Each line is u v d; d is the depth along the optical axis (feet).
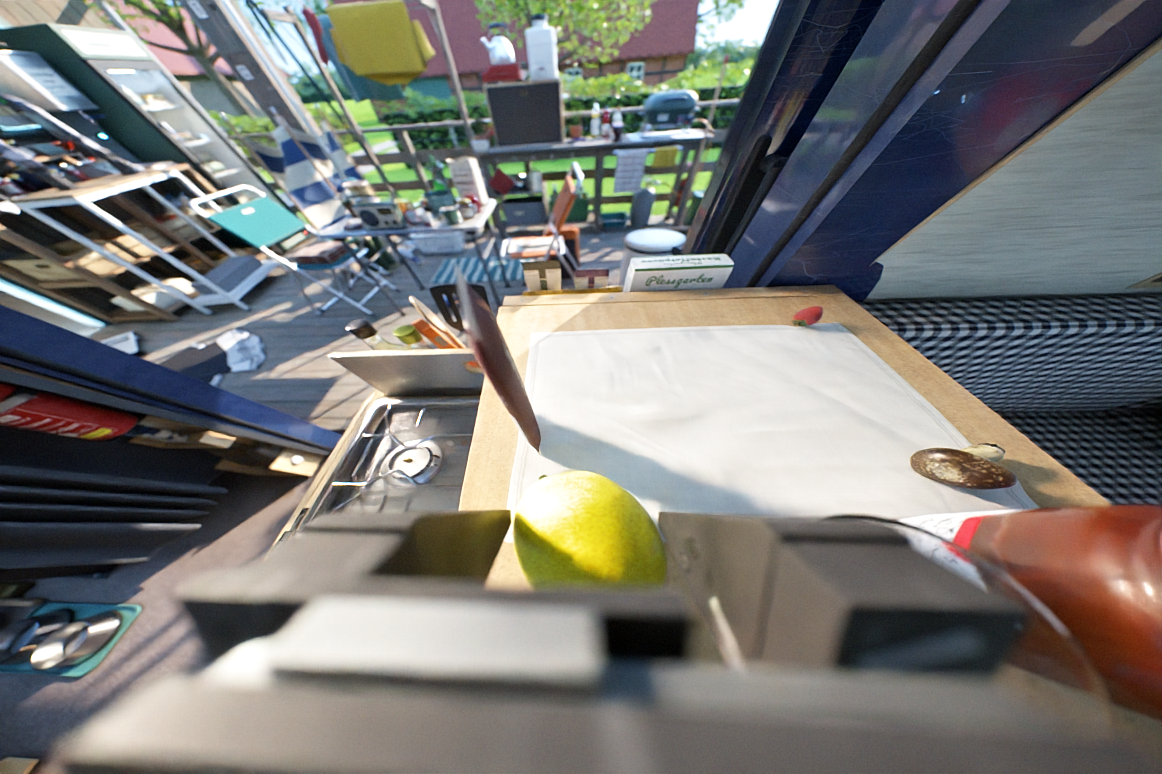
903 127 0.709
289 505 3.775
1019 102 0.656
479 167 8.775
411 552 0.197
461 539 0.276
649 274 1.140
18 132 6.095
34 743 2.459
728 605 0.236
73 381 2.090
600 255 8.437
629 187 8.066
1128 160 0.752
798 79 0.922
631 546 0.380
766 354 0.900
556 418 0.778
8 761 2.351
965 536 0.390
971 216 0.902
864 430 0.699
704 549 0.280
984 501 0.576
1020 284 1.159
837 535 0.171
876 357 0.864
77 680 2.720
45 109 6.008
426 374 1.310
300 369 5.670
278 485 3.981
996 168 0.774
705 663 0.444
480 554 0.325
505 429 0.766
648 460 0.679
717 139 8.385
